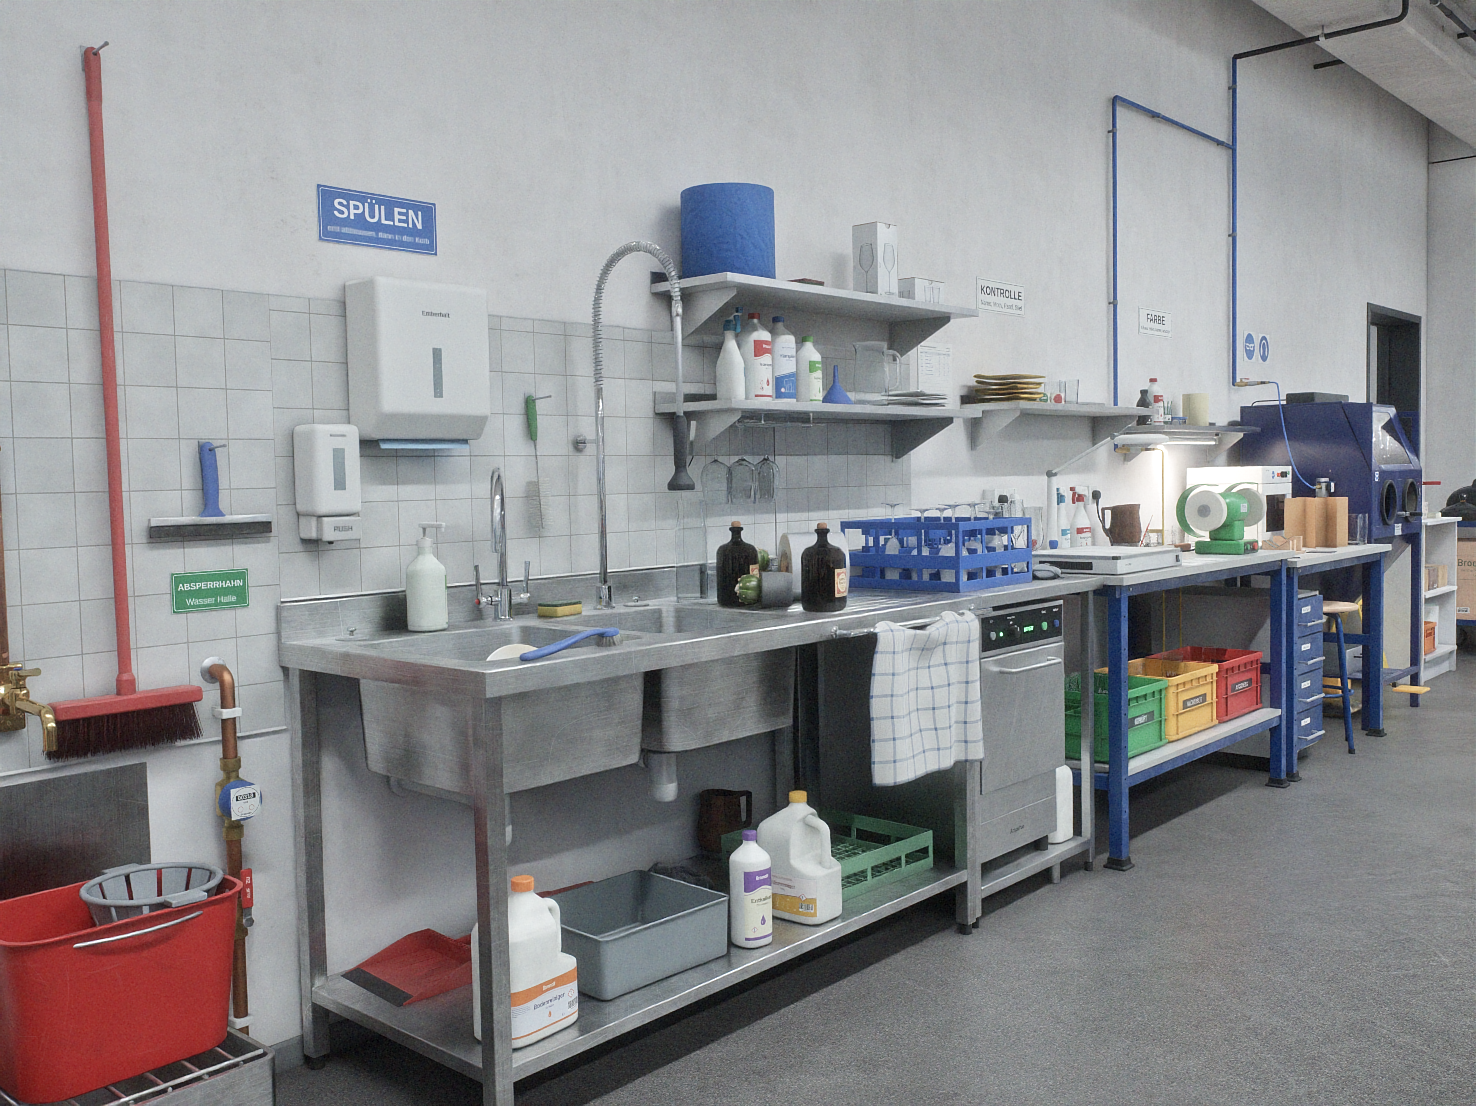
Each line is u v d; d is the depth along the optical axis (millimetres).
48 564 2394
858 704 3797
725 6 3704
